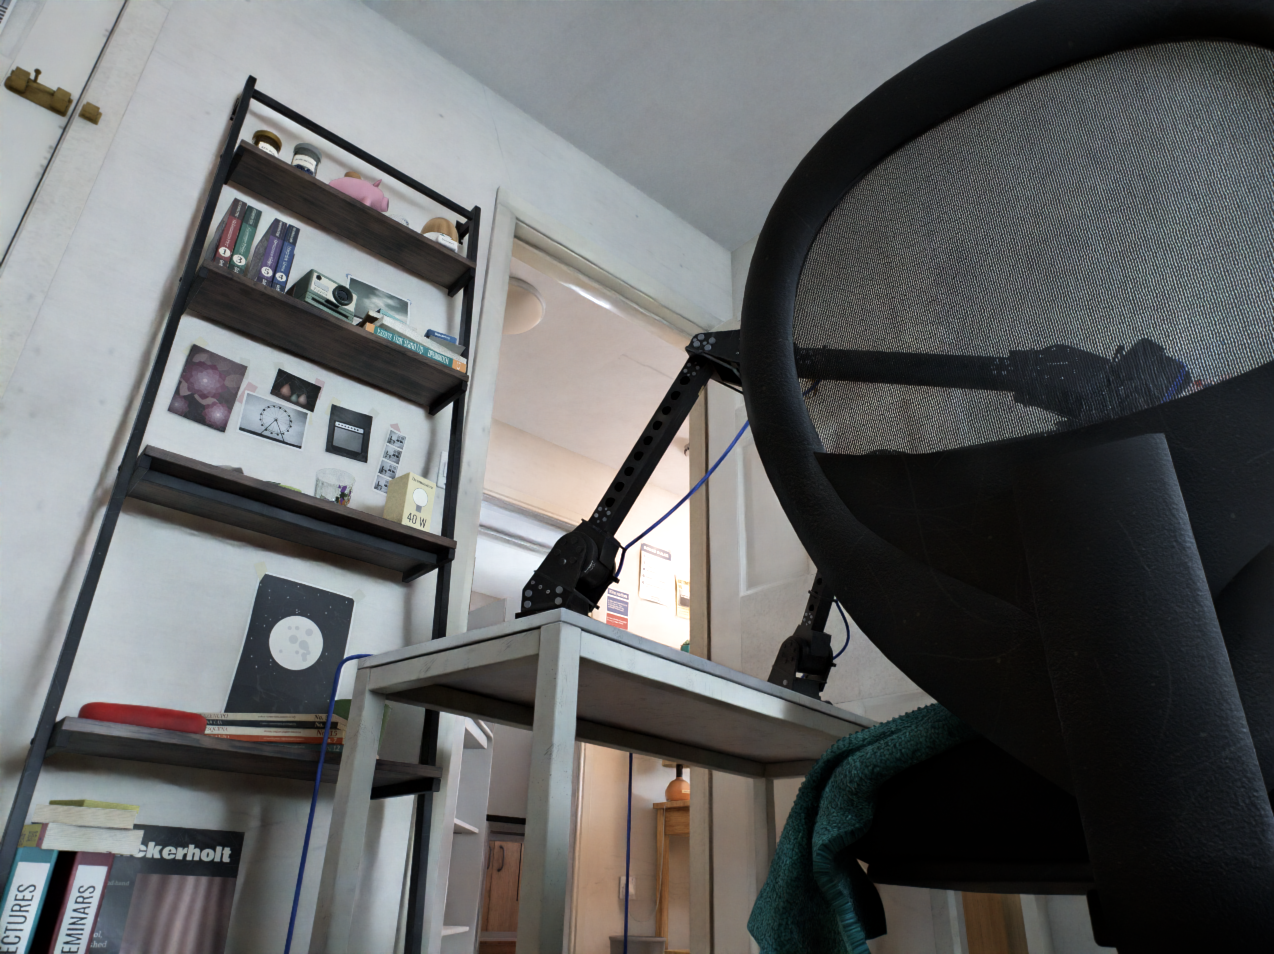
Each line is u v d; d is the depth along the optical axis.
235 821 1.344
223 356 1.581
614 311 2.565
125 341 1.471
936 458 0.489
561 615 0.922
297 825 1.403
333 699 1.140
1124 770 0.371
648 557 4.318
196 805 1.315
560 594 1.159
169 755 1.195
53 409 1.362
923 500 0.492
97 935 1.163
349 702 1.428
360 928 1.415
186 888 1.256
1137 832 0.363
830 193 0.567
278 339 1.620
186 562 1.421
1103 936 0.490
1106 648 0.386
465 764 2.744
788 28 2.148
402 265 1.900
